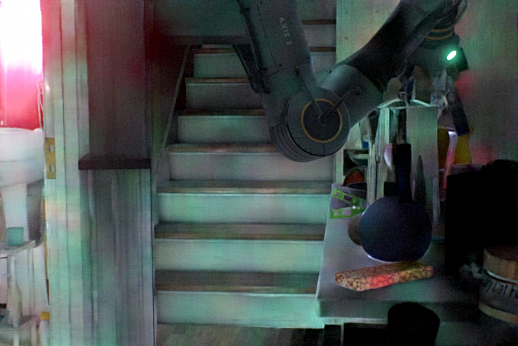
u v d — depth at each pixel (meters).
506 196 1.029
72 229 2.832
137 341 1.246
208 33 1.188
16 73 3.828
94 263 1.230
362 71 1.065
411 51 1.117
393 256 0.979
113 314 1.237
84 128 2.823
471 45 2.047
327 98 1.027
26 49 3.852
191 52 4.769
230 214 3.906
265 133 4.348
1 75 3.870
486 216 1.038
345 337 0.750
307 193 3.832
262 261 3.656
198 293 3.434
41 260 3.378
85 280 1.226
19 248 3.000
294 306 3.405
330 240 1.153
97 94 1.214
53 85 2.775
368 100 1.060
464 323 0.843
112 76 1.214
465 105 2.143
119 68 1.214
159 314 3.476
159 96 4.025
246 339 3.249
